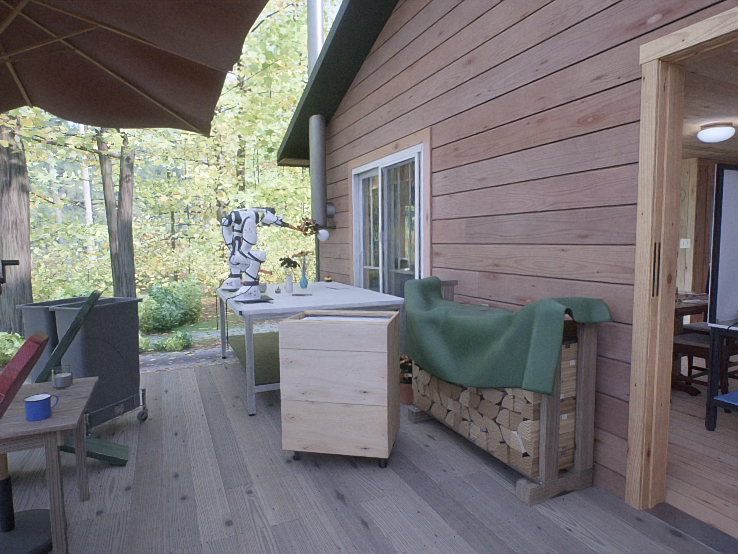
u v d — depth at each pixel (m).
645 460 2.113
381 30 4.307
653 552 1.836
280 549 1.888
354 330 2.427
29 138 4.807
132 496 2.292
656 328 2.071
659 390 2.097
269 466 2.589
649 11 1.983
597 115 2.247
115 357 3.005
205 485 2.392
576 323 2.382
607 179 2.215
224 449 2.807
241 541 1.941
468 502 2.212
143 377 4.322
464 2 3.155
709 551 1.834
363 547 1.895
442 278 3.571
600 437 2.319
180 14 1.492
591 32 2.253
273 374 3.573
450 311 2.733
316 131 5.535
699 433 2.952
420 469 2.537
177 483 2.414
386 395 2.424
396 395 2.741
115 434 3.039
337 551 1.872
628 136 2.104
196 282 7.066
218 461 2.654
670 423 3.119
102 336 2.898
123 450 2.694
